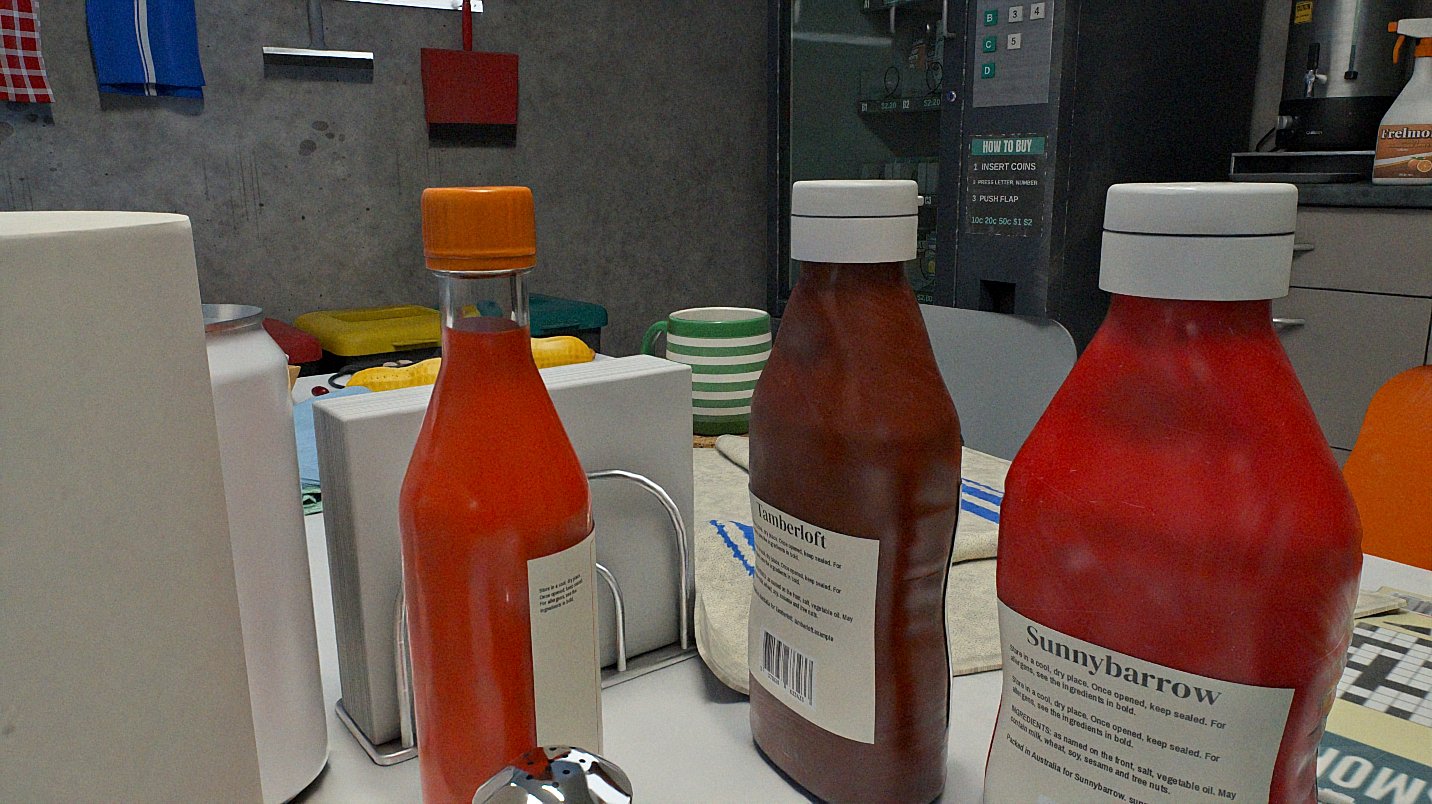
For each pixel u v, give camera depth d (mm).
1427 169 1702
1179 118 2215
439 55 2535
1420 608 480
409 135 2595
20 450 165
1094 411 241
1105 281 238
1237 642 222
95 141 2190
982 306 2179
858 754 330
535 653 285
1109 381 236
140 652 189
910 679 324
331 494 371
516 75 2674
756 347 779
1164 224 221
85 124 2174
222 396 304
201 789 207
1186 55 2189
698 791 354
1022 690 265
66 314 170
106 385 179
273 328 2170
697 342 771
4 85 2014
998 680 427
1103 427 239
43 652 171
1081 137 2013
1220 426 222
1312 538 216
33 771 172
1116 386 235
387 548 364
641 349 843
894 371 310
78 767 179
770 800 348
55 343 169
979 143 2109
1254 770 229
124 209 2244
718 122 3168
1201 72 2236
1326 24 2003
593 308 2493
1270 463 219
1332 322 1832
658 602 444
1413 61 2166
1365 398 1807
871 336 311
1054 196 1994
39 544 169
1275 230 218
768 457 342
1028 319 1012
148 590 190
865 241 310
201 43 2279
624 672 429
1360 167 2203
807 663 338
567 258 2931
